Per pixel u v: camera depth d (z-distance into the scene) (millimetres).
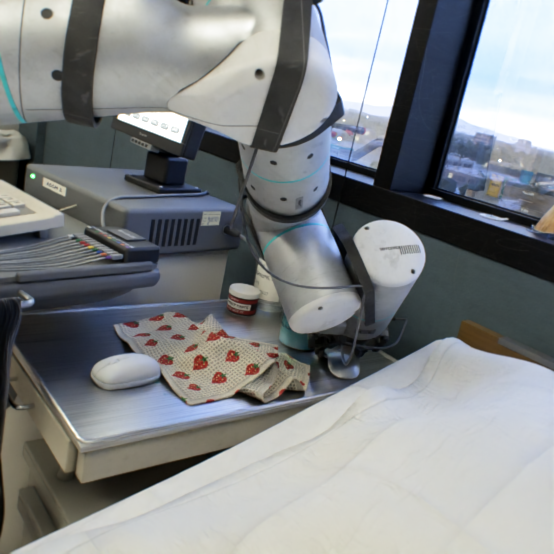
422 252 797
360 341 969
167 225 1182
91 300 956
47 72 419
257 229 847
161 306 1199
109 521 621
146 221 1143
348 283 791
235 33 445
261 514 543
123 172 1461
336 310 788
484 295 1113
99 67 424
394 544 465
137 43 421
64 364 901
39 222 990
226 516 576
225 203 1344
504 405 602
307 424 757
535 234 1080
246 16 451
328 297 766
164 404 849
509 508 467
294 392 962
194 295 1330
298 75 437
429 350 910
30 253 940
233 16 449
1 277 831
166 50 431
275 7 456
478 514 467
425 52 1205
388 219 1279
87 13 411
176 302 1224
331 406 789
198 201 1304
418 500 494
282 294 805
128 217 1111
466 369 805
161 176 1327
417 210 1221
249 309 1234
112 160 2329
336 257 808
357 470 561
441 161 1322
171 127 1231
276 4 458
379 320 872
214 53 443
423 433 576
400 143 1253
